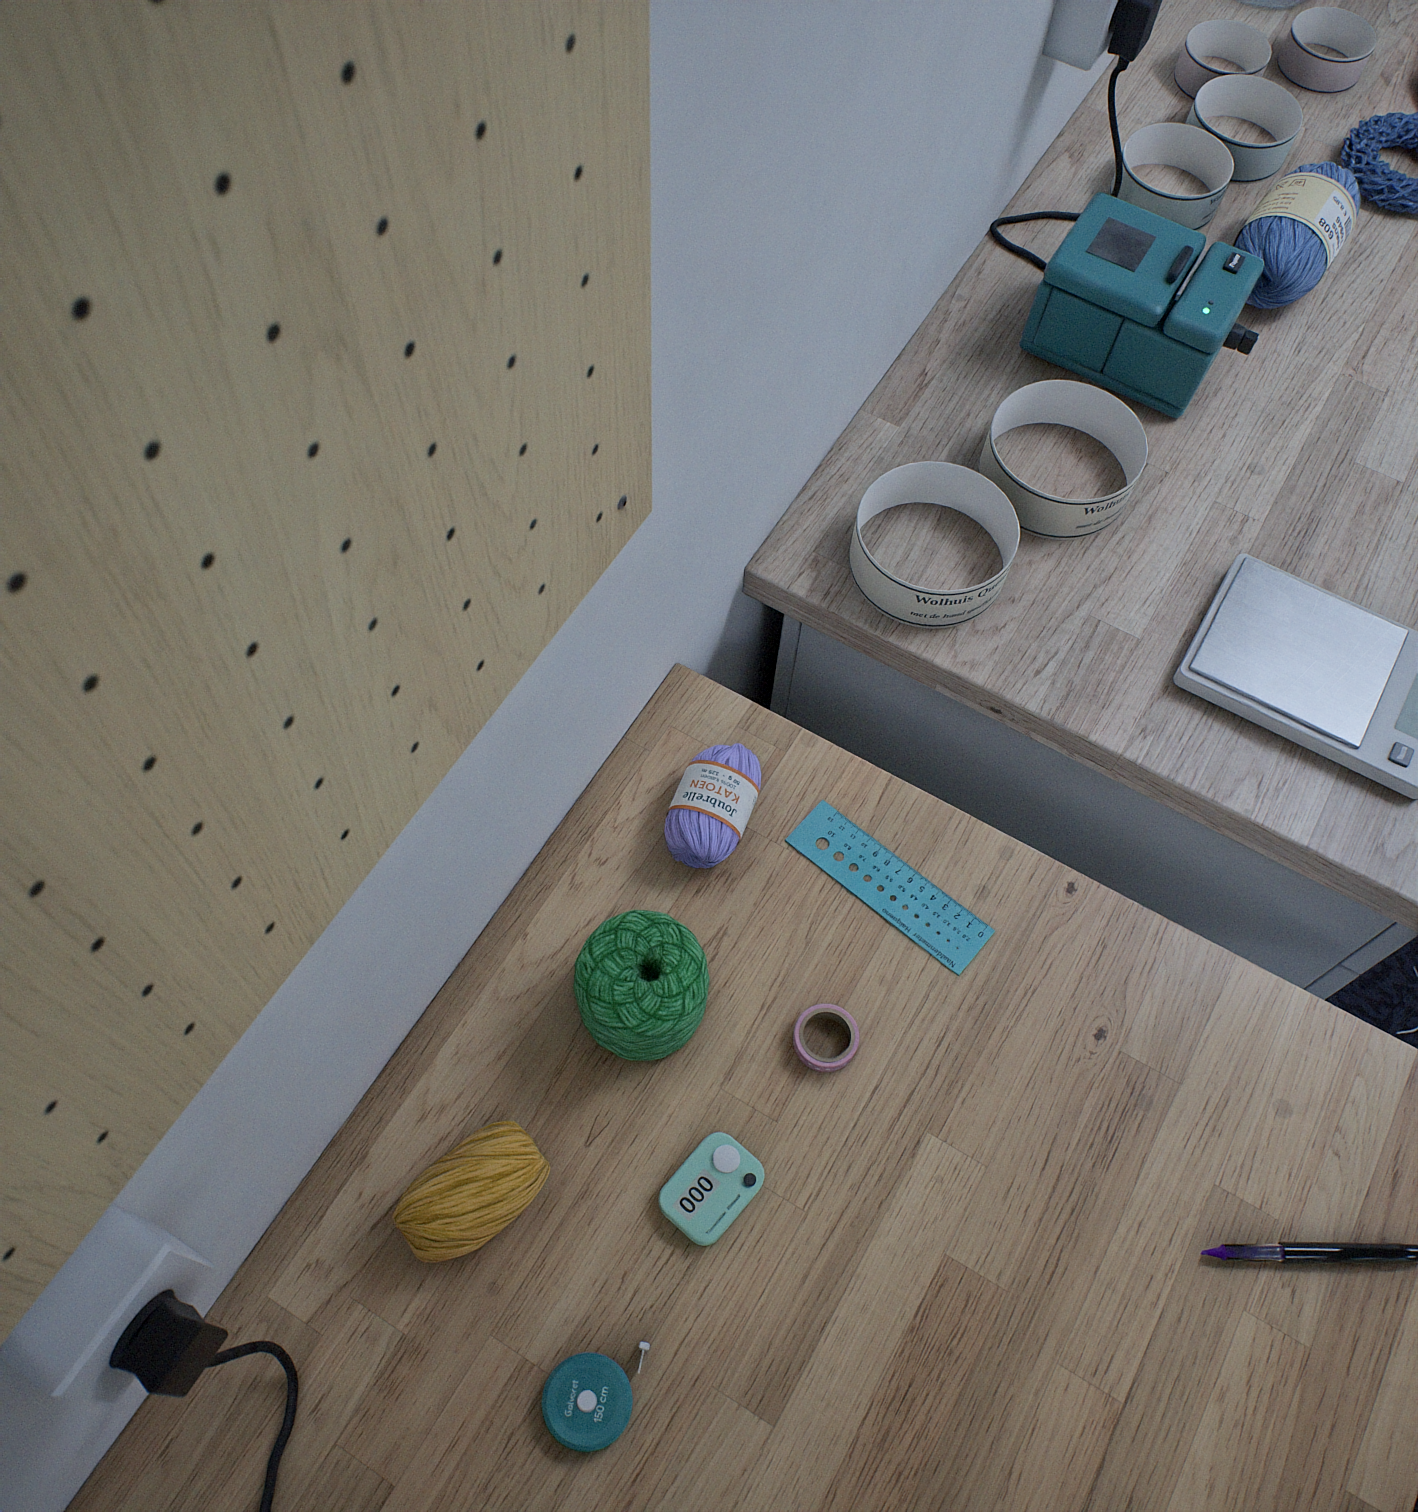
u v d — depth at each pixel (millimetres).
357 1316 807
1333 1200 850
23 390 312
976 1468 777
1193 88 1323
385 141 383
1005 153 1162
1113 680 1023
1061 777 1095
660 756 985
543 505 598
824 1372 798
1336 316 1203
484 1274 819
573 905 930
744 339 813
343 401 426
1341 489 1113
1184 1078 884
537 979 906
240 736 469
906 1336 808
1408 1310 821
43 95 280
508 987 903
